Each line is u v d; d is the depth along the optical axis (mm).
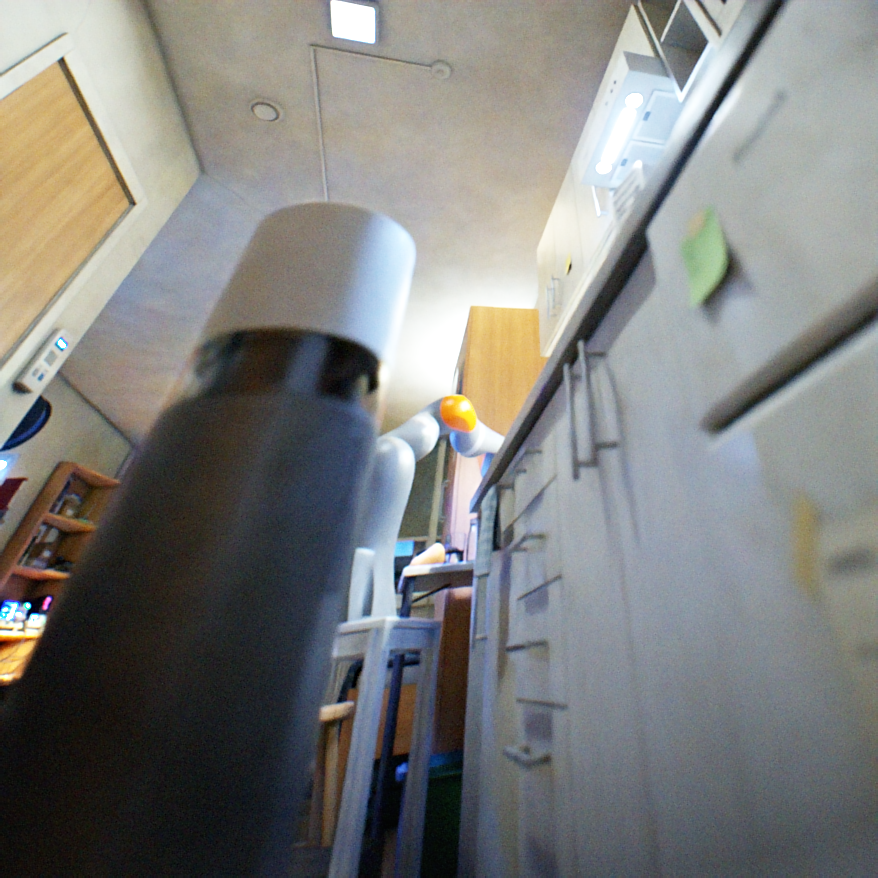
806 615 290
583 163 1622
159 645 341
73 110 1679
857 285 291
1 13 1366
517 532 1120
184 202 2750
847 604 264
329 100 2368
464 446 1916
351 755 952
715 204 458
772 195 379
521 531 1086
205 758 323
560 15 2175
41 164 1583
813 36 362
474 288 3687
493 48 2258
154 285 3261
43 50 1505
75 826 286
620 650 563
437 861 1237
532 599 927
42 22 1500
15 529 3754
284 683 369
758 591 330
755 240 391
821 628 279
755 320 376
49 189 1631
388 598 1250
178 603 358
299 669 383
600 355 746
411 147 2633
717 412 409
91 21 1692
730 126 453
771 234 373
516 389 2679
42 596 3899
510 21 2171
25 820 283
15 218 1519
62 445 4122
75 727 310
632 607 551
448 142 2635
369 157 2653
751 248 395
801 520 302
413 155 2675
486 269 3524
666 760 447
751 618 333
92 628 345
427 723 1185
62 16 1570
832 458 289
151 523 391
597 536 676
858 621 257
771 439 340
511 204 3047
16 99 1458
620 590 585
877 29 305
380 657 1050
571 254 1984
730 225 428
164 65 2138
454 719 1739
